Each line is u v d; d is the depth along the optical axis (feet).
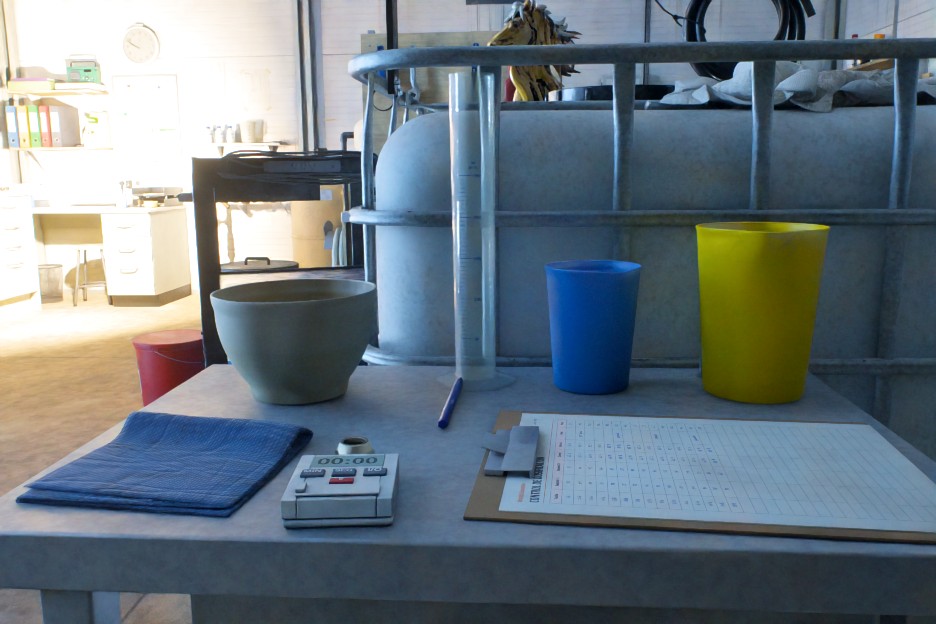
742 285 2.414
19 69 21.233
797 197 3.059
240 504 1.762
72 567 1.651
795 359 2.456
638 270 2.557
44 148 20.579
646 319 3.176
